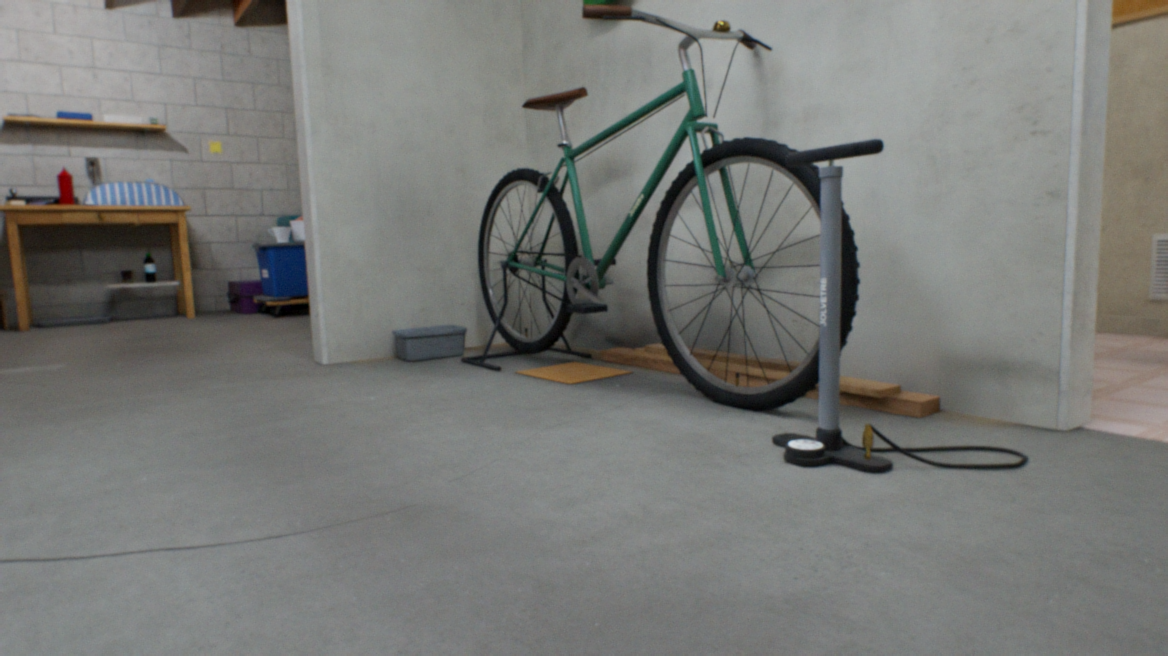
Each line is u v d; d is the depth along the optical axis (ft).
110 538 3.635
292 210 18.904
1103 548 3.171
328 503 4.041
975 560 3.094
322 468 4.695
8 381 8.468
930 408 5.551
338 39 8.751
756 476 4.271
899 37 5.696
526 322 10.589
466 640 2.591
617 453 4.823
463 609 2.813
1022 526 3.433
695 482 4.199
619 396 6.600
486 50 9.883
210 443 5.404
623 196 8.677
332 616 2.791
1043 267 5.008
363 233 9.110
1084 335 5.028
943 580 2.926
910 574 2.986
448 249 9.791
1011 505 3.699
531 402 6.464
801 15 6.410
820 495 3.926
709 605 2.785
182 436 5.639
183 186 17.425
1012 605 2.714
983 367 5.404
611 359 8.470
